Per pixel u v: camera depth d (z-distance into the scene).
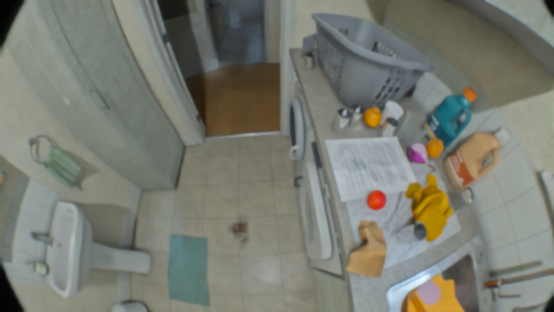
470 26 0.275
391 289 0.293
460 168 0.408
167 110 1.241
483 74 0.302
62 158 0.459
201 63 2.327
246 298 0.932
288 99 1.330
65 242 0.367
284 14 0.779
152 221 1.187
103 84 0.545
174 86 1.072
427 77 0.595
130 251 0.852
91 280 0.491
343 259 0.372
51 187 0.387
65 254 0.337
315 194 0.695
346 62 0.496
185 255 1.064
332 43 0.557
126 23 0.565
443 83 0.509
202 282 0.963
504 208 0.251
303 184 0.911
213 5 2.689
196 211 1.277
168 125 1.285
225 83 2.270
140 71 0.879
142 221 1.173
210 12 2.365
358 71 0.471
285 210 1.315
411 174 0.475
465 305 0.237
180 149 1.497
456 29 0.346
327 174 0.489
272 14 1.926
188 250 1.089
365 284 0.312
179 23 1.663
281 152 1.617
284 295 0.955
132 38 0.663
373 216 0.406
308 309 0.893
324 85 0.724
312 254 0.767
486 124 0.334
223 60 2.721
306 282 1.009
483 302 0.180
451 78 0.458
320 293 0.788
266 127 1.789
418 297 0.279
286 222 1.262
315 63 0.847
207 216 1.261
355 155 0.516
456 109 0.399
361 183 0.460
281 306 0.908
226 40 3.381
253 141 1.684
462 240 0.334
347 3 0.716
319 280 0.783
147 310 0.730
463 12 0.273
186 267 1.012
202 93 2.151
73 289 0.223
